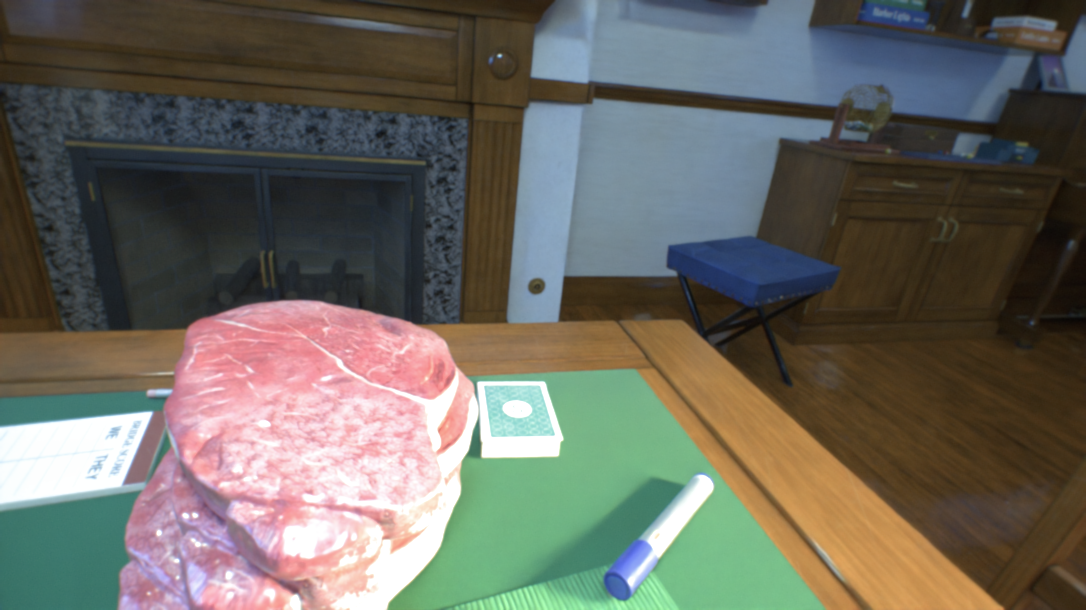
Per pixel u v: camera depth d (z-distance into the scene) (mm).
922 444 1897
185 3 1453
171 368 522
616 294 2745
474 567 351
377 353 330
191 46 1491
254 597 217
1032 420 2122
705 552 381
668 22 2291
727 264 1878
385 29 1589
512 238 1927
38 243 1601
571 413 519
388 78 1645
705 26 2335
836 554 391
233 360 310
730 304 2936
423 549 318
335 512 225
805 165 2469
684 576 361
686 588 352
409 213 1796
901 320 2665
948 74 2724
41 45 1417
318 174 1680
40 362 510
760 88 2510
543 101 1809
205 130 1593
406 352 335
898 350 2602
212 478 230
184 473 264
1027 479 1772
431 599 328
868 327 2616
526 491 418
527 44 1675
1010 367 2551
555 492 420
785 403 2057
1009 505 1645
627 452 474
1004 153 2535
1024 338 2765
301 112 1635
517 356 610
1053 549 624
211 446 246
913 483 1696
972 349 2701
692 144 2539
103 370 508
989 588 676
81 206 1573
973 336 2821
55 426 424
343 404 280
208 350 316
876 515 432
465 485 418
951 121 2813
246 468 235
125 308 1700
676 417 530
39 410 448
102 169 1542
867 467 1747
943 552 1444
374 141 1718
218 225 2134
